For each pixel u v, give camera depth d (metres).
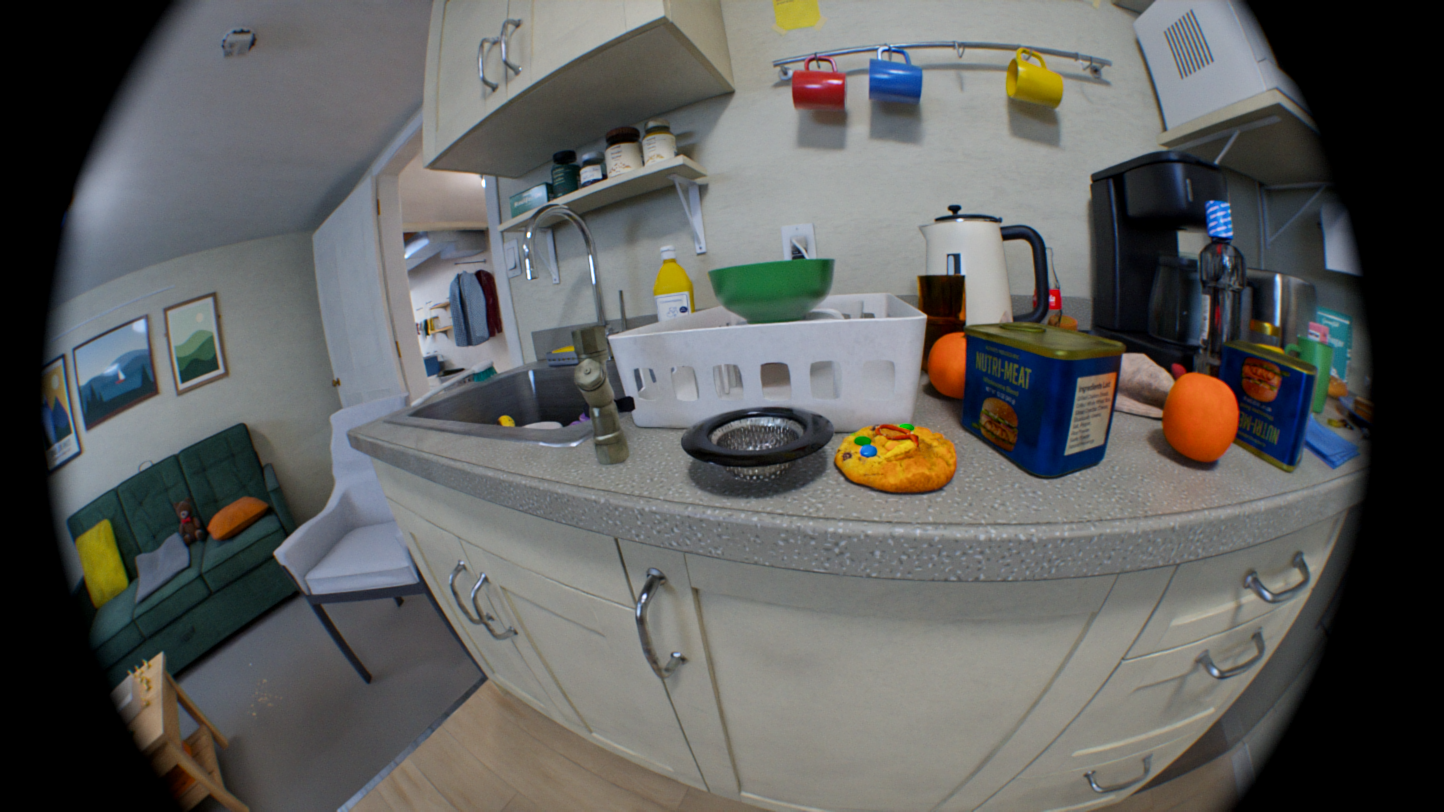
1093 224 0.463
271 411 1.495
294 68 0.429
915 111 0.551
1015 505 0.178
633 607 0.360
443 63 0.577
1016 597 0.197
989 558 0.166
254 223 1.080
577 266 0.968
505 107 0.558
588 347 0.291
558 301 1.030
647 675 0.407
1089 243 0.480
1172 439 0.149
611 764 0.676
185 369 0.850
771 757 0.398
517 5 0.457
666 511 0.246
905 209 0.630
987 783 0.260
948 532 0.175
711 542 0.238
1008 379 0.218
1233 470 0.102
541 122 0.664
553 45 0.467
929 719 0.270
